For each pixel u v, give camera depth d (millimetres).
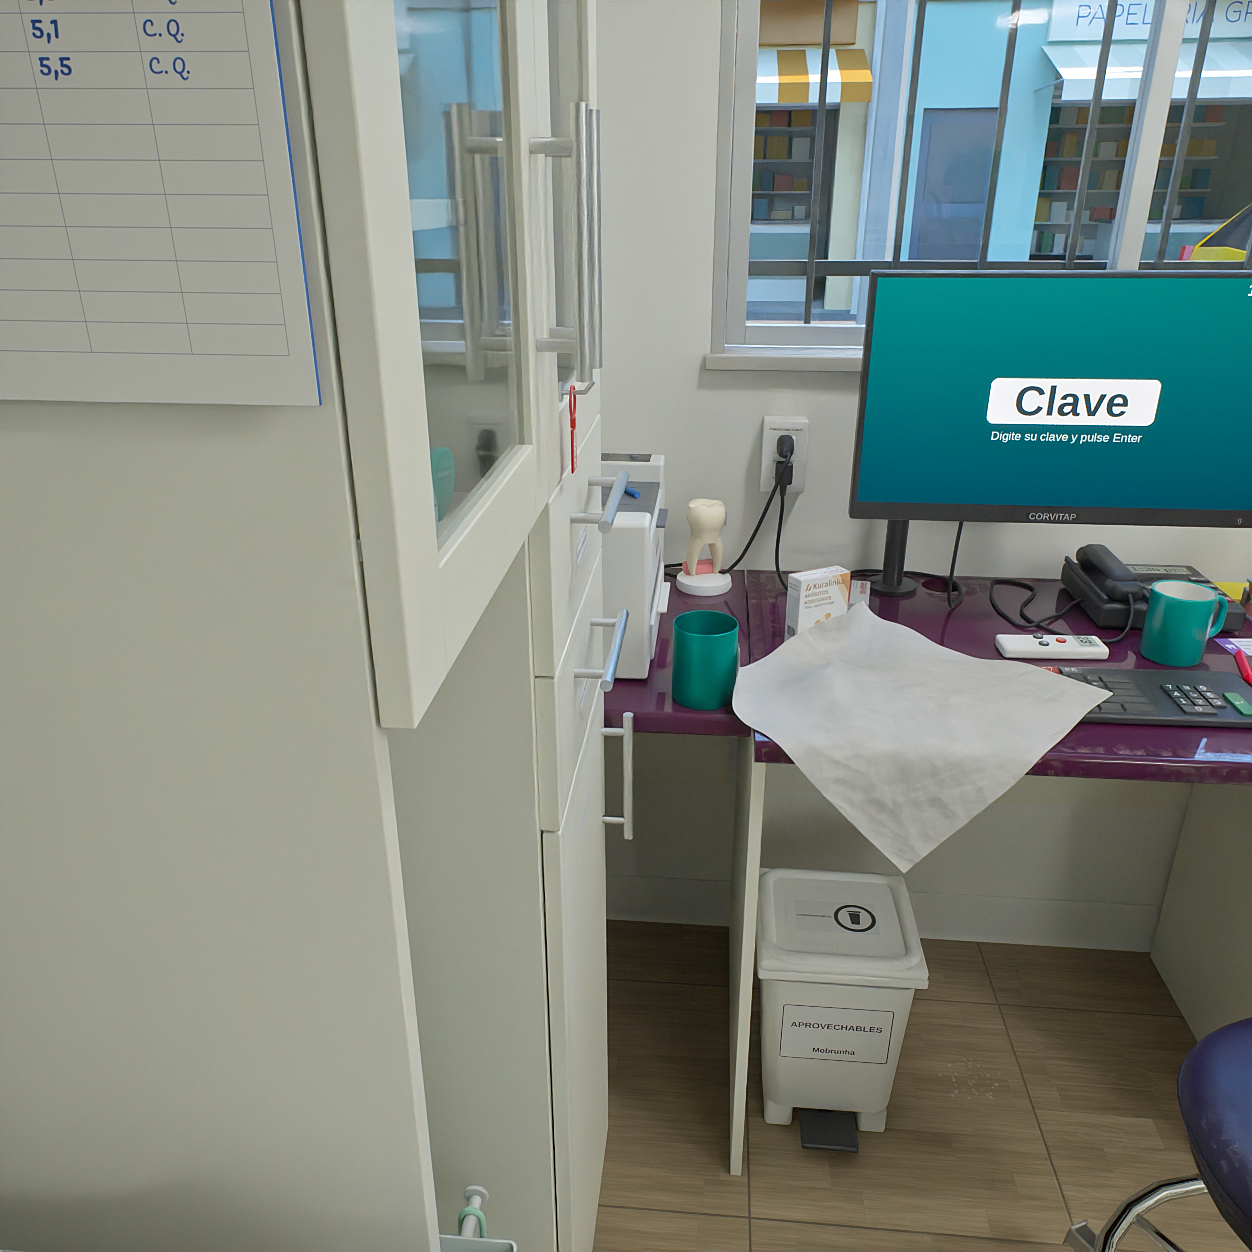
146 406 390
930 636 1452
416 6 640
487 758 852
